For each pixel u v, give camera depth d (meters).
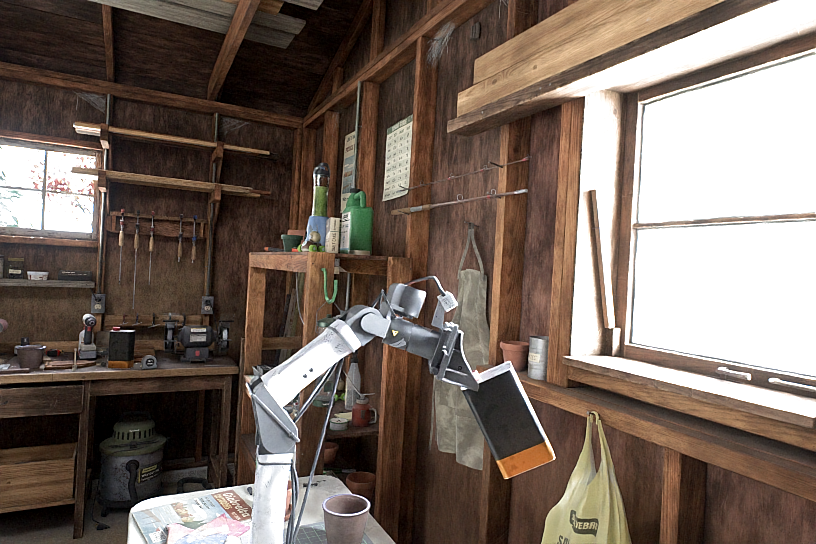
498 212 1.587
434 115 2.142
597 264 1.329
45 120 3.055
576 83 1.211
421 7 2.307
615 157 1.347
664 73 1.203
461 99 1.637
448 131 1.698
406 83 2.406
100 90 3.100
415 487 2.149
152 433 2.982
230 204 3.538
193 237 3.242
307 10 2.889
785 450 0.902
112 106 3.133
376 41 2.655
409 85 2.377
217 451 3.547
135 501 2.704
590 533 1.109
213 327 3.512
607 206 1.339
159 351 3.225
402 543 2.132
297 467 1.807
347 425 2.007
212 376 2.865
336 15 2.943
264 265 2.454
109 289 3.227
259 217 3.629
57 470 2.565
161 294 3.361
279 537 0.927
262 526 0.917
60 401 2.532
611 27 1.113
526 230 1.602
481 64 1.542
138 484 2.874
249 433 2.810
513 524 1.592
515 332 1.597
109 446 2.864
